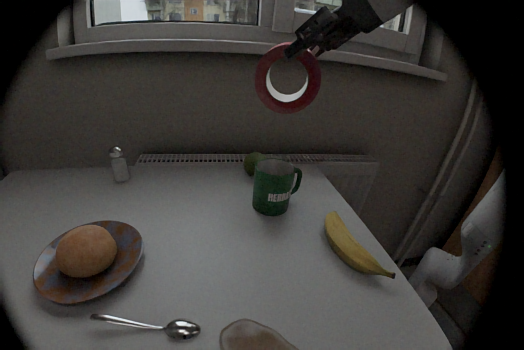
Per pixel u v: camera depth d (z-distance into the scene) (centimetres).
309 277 35.0
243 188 55.7
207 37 65.6
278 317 29.5
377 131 79.9
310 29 30.6
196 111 69.0
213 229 42.9
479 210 37.7
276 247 39.9
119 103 64.5
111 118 66.5
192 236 41.1
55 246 34.7
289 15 62.7
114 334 26.0
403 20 67.7
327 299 31.9
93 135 68.5
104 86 61.2
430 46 68.6
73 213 44.2
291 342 26.8
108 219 43.5
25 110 60.3
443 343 25.8
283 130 75.8
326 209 50.2
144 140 71.9
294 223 45.6
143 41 53.7
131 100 64.6
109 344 24.9
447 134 83.7
